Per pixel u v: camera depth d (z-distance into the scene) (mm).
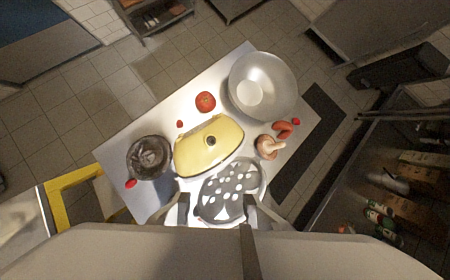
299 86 1454
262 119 289
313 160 1259
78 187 970
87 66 1203
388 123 1222
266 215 86
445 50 1098
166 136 311
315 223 921
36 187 316
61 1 832
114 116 1126
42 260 52
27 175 948
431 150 1233
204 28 1485
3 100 1048
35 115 1050
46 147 1006
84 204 949
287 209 1119
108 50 1269
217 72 373
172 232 64
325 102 1436
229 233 63
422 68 1062
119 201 727
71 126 1064
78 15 945
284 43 1584
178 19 1469
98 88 1167
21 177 941
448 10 827
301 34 1595
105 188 733
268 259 52
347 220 954
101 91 1164
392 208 959
